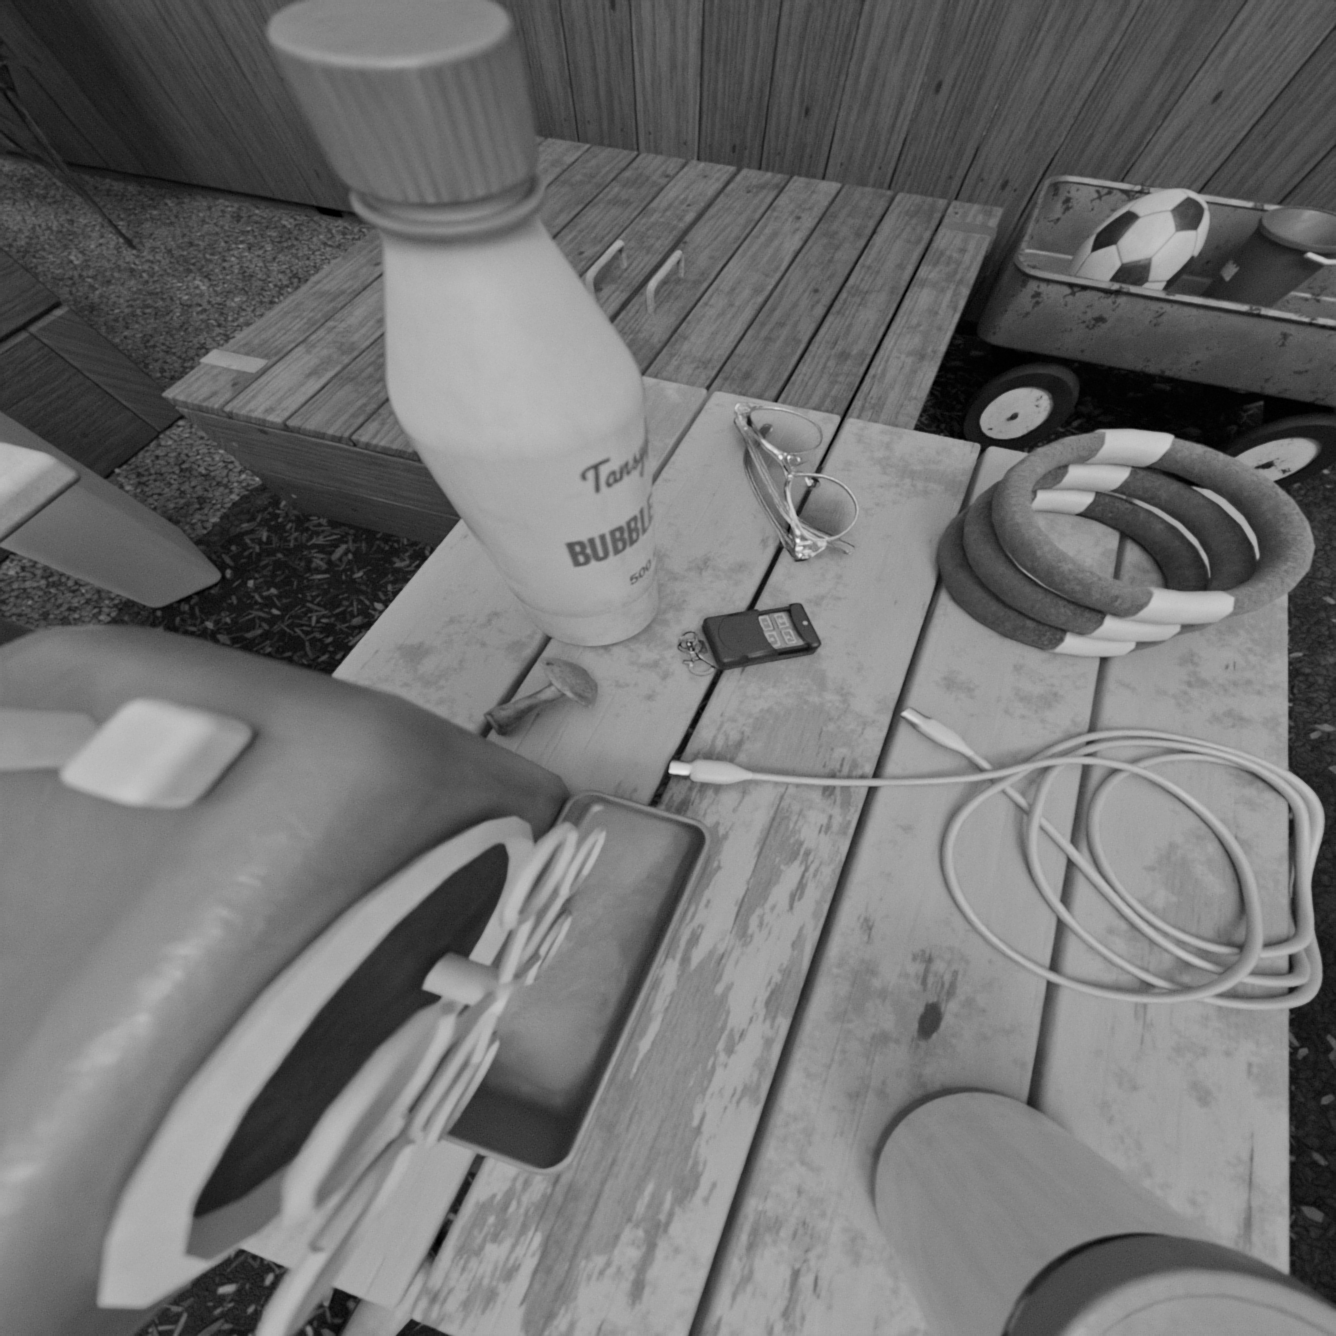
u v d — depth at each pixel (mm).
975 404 914
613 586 190
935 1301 123
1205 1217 165
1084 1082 179
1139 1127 174
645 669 242
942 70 796
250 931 69
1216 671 244
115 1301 62
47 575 874
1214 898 204
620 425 126
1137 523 265
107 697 75
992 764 225
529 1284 158
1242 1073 181
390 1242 161
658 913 196
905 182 933
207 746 65
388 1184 99
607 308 764
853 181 952
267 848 69
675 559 267
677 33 837
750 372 710
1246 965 185
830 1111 175
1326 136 755
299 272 1224
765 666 243
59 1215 58
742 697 236
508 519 144
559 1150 150
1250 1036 185
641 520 167
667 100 917
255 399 680
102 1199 61
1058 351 801
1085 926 199
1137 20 706
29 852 66
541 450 120
